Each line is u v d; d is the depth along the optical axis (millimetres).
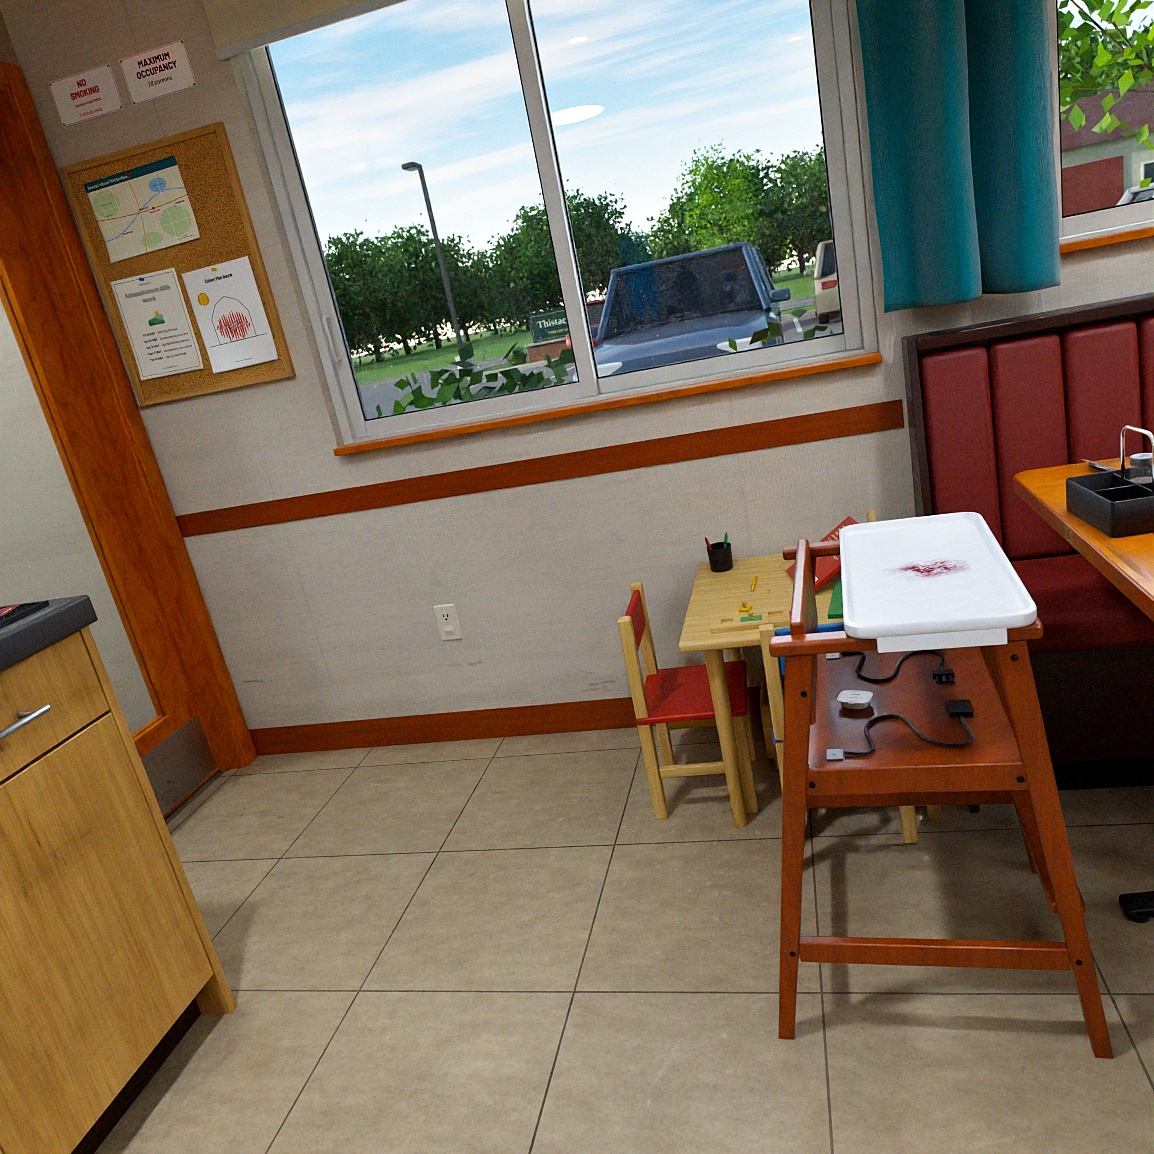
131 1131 1542
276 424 2533
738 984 1592
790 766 1283
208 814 2620
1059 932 1562
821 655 1651
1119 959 1481
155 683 2667
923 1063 1367
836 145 2081
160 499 2638
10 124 2312
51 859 1420
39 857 1399
